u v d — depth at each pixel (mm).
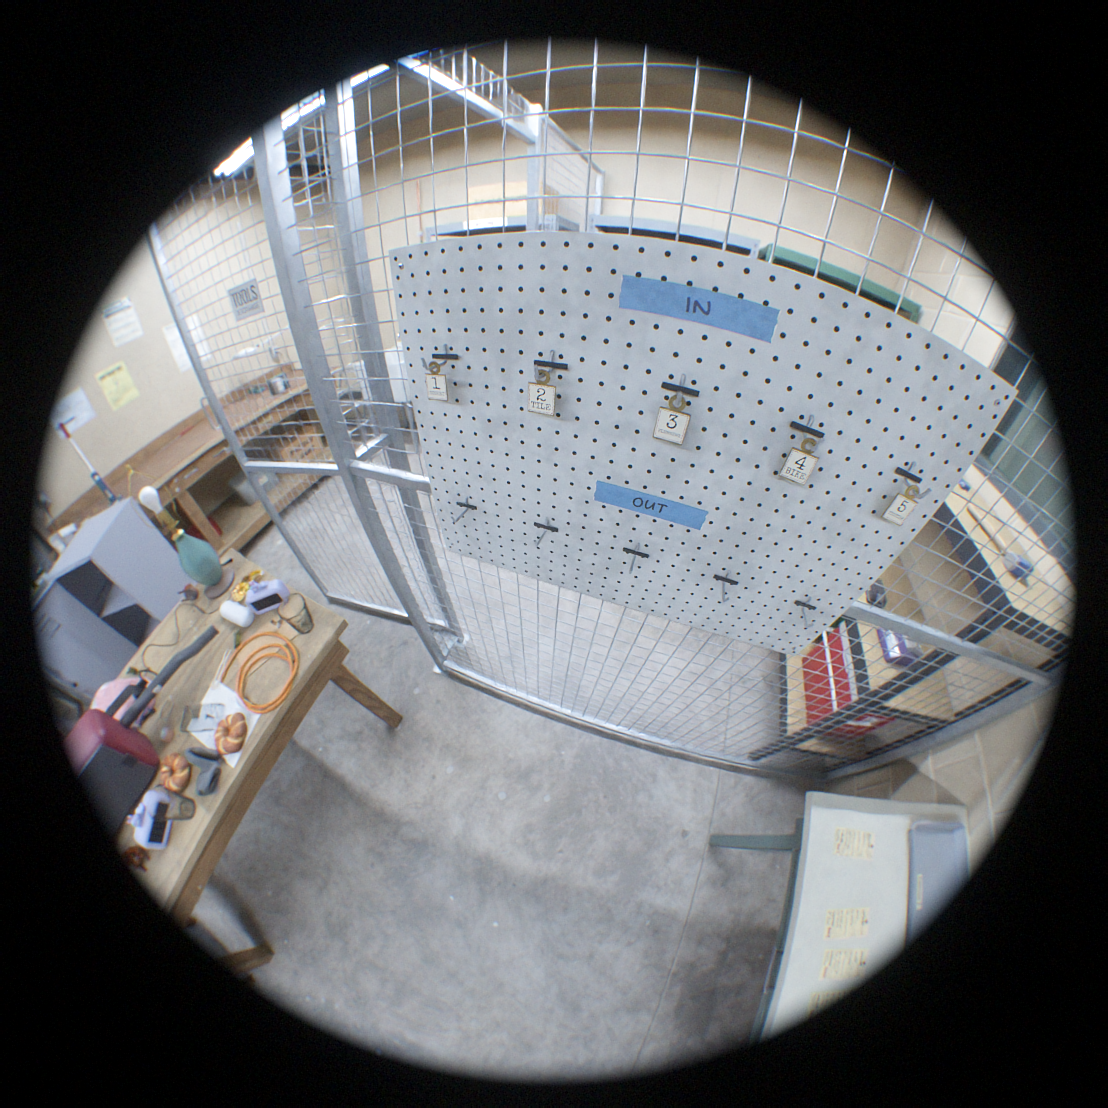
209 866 384
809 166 823
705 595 529
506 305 316
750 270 211
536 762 1253
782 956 352
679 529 458
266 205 257
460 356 381
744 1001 522
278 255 326
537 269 277
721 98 713
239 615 745
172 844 336
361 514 786
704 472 383
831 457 298
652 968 675
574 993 619
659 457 393
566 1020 542
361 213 402
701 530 444
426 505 2327
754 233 1257
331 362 2667
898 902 317
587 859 988
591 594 636
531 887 908
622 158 1169
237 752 532
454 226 1435
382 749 1230
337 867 859
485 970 670
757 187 1045
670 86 741
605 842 1033
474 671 1384
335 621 811
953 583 750
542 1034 500
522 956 719
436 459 528
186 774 445
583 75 749
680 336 283
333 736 1233
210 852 397
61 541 671
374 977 585
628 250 238
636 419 369
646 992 608
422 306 340
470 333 354
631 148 1106
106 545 663
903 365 196
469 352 373
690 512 430
